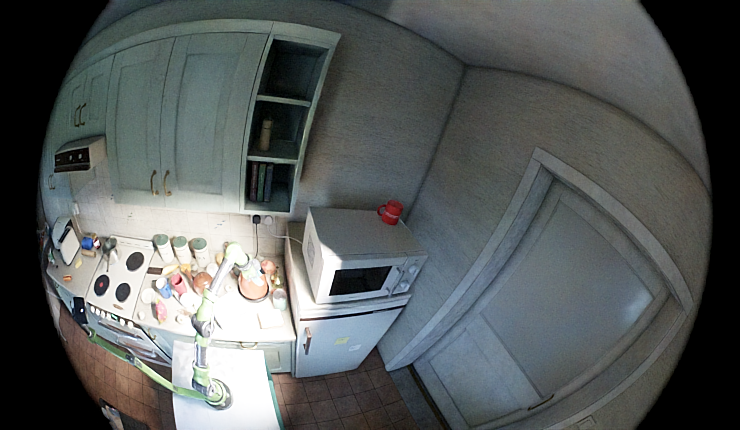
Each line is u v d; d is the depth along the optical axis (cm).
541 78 64.0
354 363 140.8
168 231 88.1
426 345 146.4
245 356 77.3
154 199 53.8
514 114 82.6
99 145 22.2
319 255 74.3
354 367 148.5
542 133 70.0
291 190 87.7
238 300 93.0
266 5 52.5
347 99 98.3
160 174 51.3
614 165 38.8
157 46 24.1
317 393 125.7
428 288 134.3
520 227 92.5
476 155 106.7
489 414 87.7
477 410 98.2
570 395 42.5
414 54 94.2
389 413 123.0
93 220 43.3
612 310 43.6
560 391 51.2
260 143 74.7
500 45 58.9
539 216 94.3
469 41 70.6
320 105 95.0
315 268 79.3
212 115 52.8
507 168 89.2
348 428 102.9
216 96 49.8
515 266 105.8
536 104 70.2
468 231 110.4
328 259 69.6
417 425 113.8
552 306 79.3
